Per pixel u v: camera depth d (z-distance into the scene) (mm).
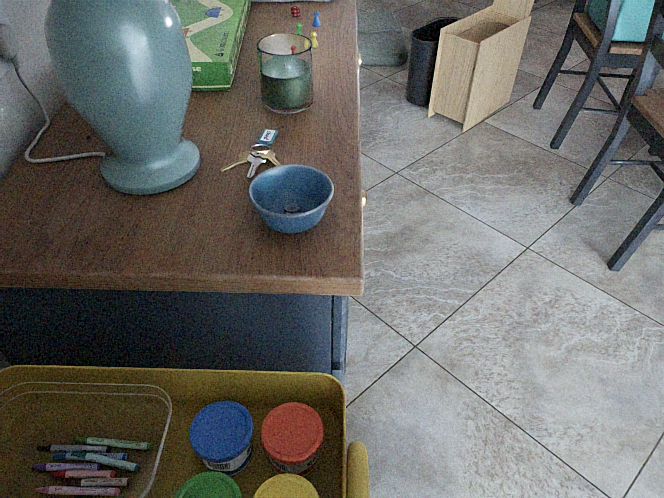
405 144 2307
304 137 737
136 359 670
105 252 565
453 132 2385
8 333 638
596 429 1347
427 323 1589
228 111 787
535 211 1983
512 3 2340
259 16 1065
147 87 543
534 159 2235
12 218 604
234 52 864
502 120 2468
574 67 2893
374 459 1283
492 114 2507
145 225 598
